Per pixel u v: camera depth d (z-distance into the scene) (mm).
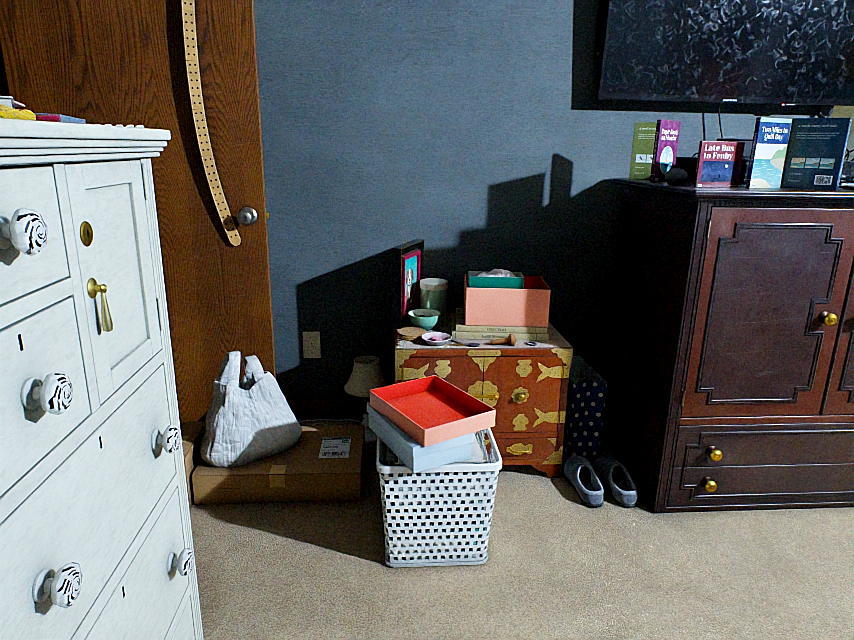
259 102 2068
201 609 1480
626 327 2127
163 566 985
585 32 2178
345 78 2161
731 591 1574
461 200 2316
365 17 2109
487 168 2289
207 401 2334
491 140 2261
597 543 1755
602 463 2103
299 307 2387
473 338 2036
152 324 941
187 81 2007
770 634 1436
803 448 1878
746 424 1842
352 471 1912
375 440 2328
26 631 608
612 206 2368
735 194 1597
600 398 2179
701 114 2293
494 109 2230
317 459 1981
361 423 2365
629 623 1461
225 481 1887
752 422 1838
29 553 614
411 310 2154
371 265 2361
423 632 1423
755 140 1648
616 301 2218
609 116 2269
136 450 880
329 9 2094
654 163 1888
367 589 1557
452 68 2179
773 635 1433
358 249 2340
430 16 2124
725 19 2107
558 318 2484
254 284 2220
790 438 1864
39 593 623
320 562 1654
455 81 2192
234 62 2003
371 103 2191
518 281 2005
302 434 2149
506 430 2032
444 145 2253
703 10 2091
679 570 1649
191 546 1125
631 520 1867
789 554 1723
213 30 1971
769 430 1850
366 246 2339
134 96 2006
